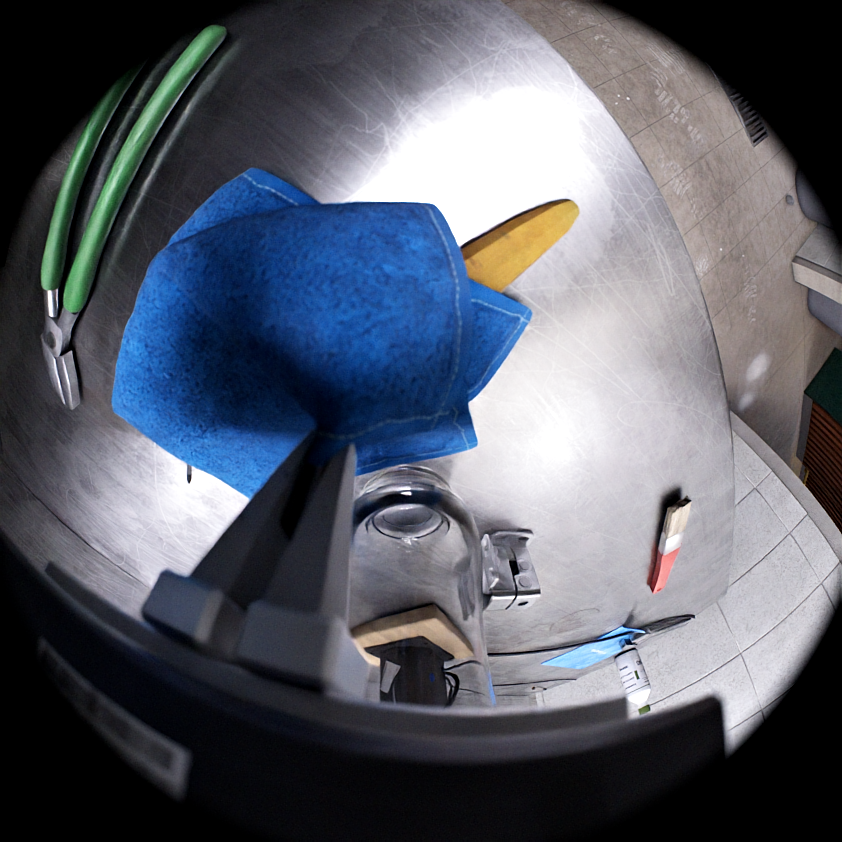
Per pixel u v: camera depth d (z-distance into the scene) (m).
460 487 0.207
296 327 0.084
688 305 0.146
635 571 0.305
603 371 0.168
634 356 0.164
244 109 0.087
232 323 0.089
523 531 0.237
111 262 0.113
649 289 0.142
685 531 0.275
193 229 0.095
